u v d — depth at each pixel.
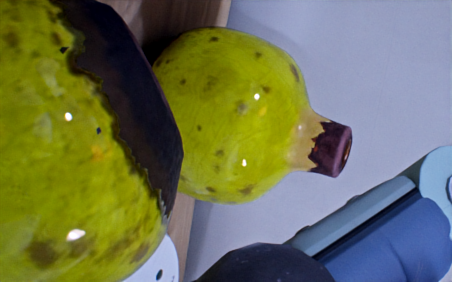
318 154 0.278
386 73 0.380
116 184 0.126
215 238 0.444
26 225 0.113
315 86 0.395
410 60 0.374
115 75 0.131
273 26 0.394
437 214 0.068
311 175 0.410
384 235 0.064
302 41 0.391
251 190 0.278
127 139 0.129
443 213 0.069
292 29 0.391
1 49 0.114
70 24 0.127
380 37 0.376
